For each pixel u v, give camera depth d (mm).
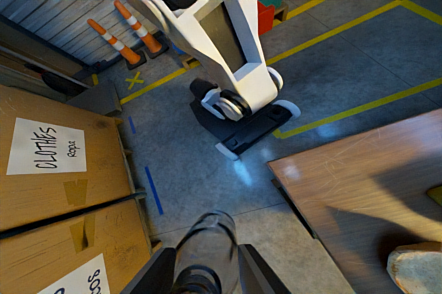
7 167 570
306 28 1022
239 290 779
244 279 55
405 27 838
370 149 158
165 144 1150
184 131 1125
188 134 1108
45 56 1377
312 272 708
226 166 960
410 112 740
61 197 665
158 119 1233
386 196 146
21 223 533
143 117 1291
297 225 770
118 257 714
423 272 116
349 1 974
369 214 146
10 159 588
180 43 252
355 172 158
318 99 887
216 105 696
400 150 151
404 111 748
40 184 627
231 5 227
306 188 168
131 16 1110
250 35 255
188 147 1081
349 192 155
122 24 1302
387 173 150
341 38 932
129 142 1270
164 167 1103
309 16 1037
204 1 200
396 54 819
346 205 153
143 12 223
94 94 1437
